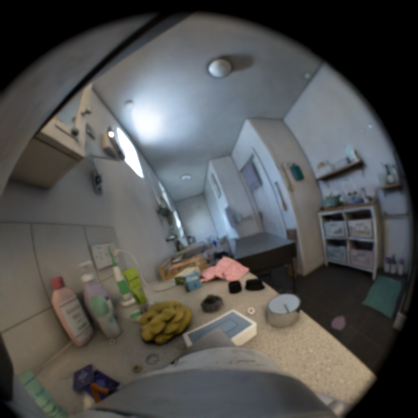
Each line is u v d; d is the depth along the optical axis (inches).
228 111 44.21
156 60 12.80
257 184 77.63
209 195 155.20
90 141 19.02
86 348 7.10
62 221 11.92
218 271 15.33
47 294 7.67
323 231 46.22
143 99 30.13
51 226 9.93
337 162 24.29
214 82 25.30
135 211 37.05
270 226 84.58
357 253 23.92
